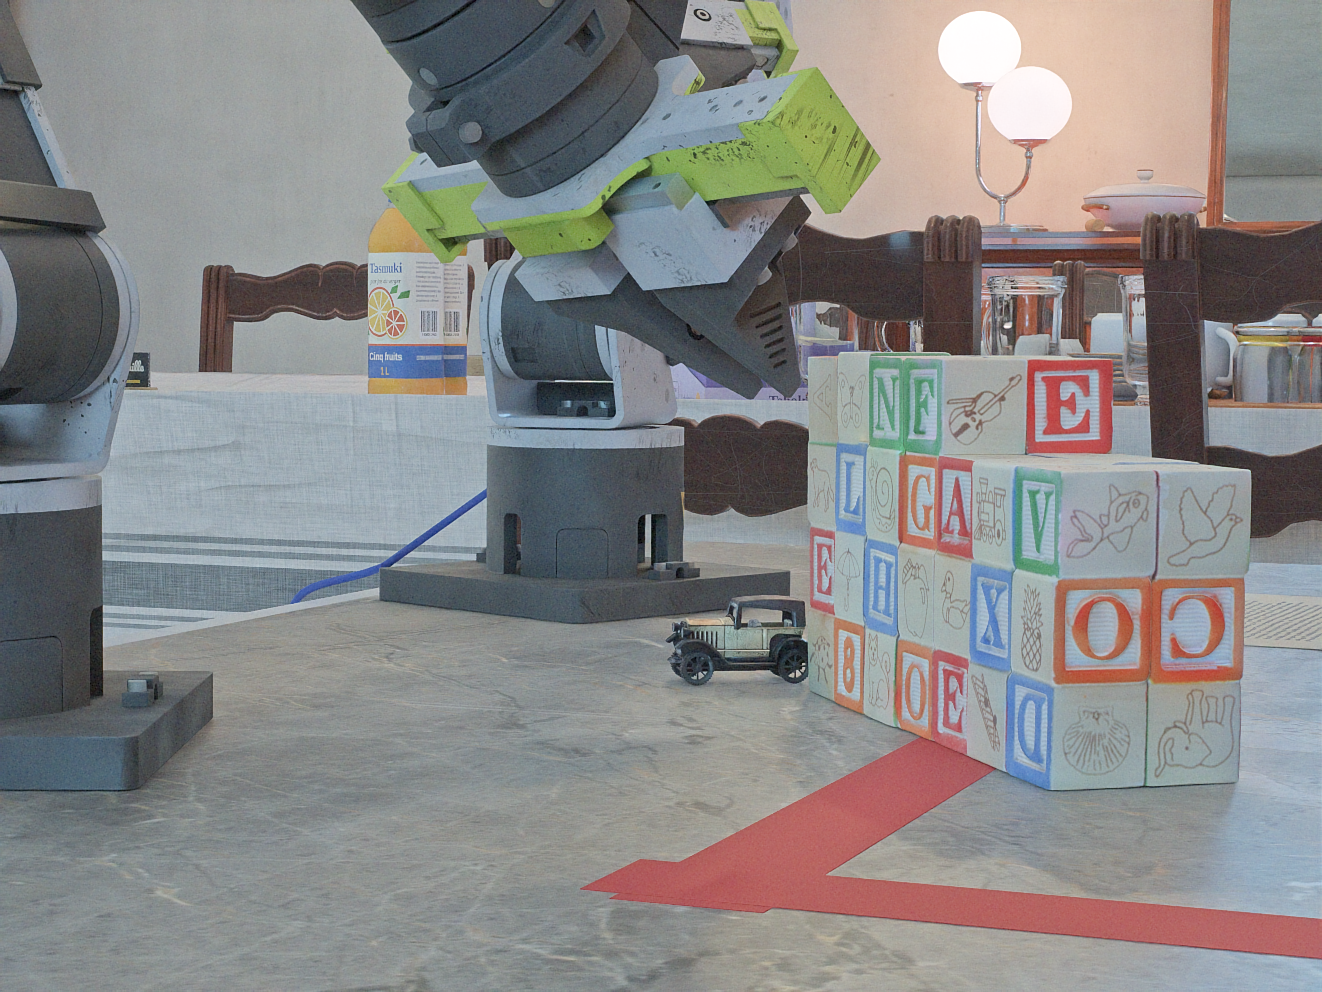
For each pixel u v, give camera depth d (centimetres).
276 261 559.7
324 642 107.8
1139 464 77.1
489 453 122.9
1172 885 61.4
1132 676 74.0
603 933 56.1
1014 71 471.5
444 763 77.9
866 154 68.8
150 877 61.5
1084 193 496.8
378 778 75.3
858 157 68.6
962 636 79.9
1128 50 492.3
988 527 77.7
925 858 64.3
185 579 271.3
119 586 274.2
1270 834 67.7
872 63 510.2
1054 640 73.3
